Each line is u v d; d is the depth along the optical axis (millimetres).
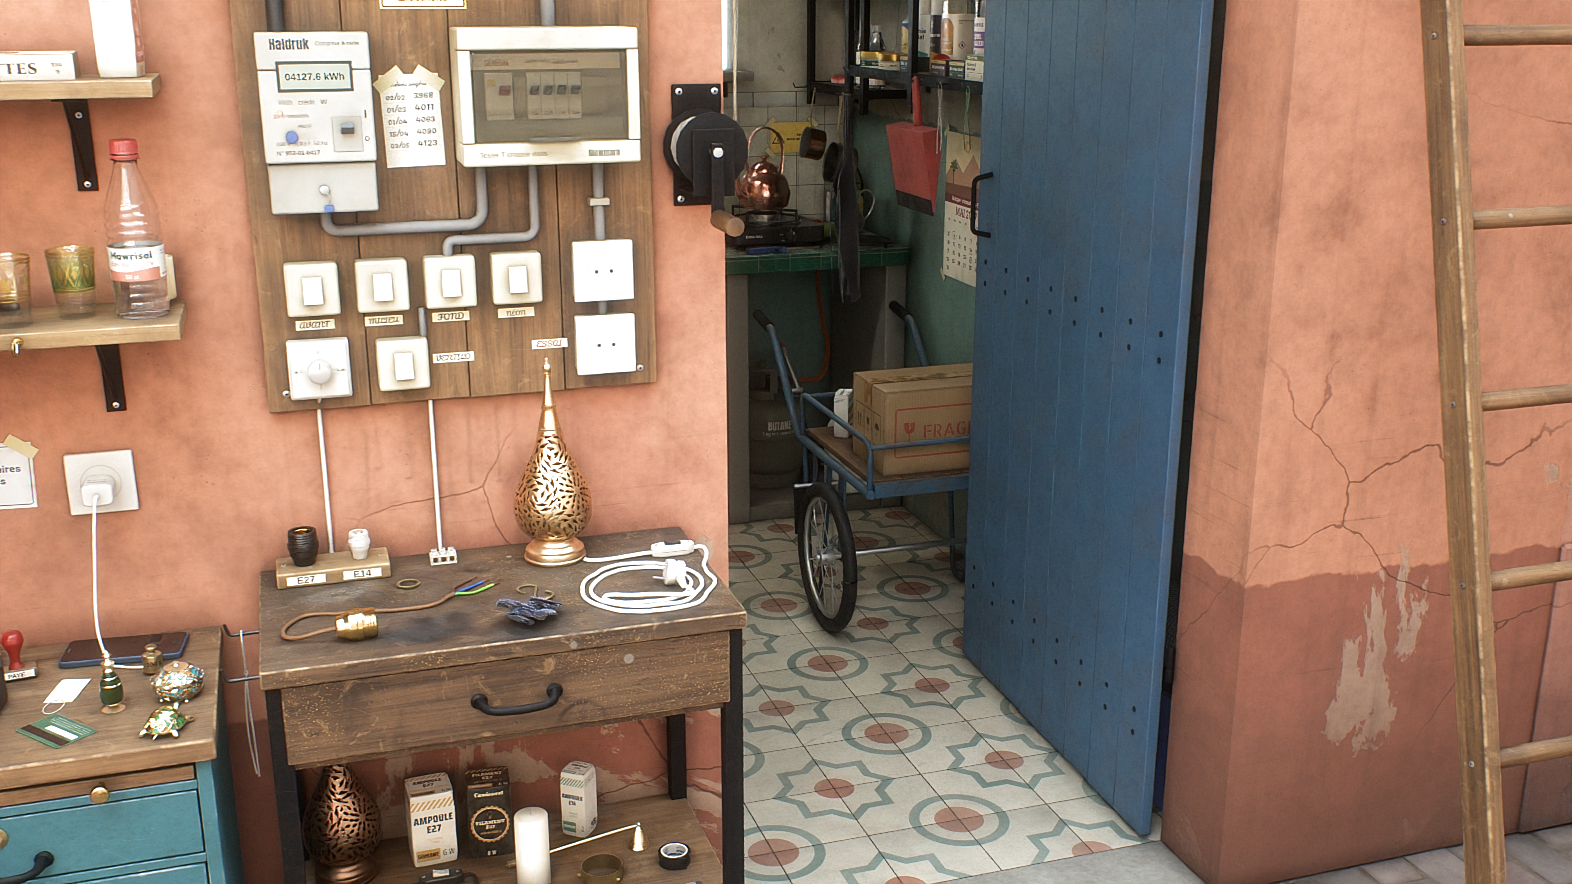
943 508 4728
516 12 2038
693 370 2271
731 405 4759
